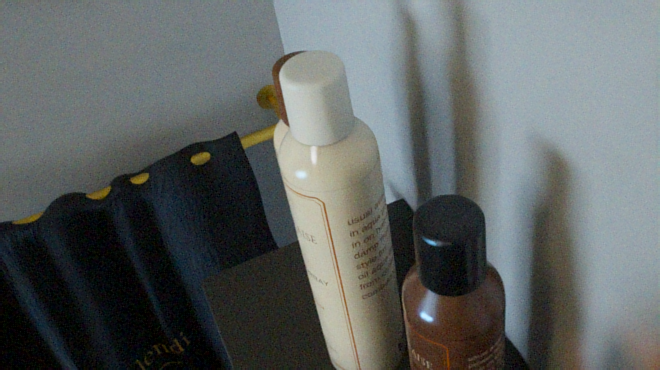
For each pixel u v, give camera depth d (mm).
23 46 735
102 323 874
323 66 353
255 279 575
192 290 927
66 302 842
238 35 820
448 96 445
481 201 458
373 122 618
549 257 397
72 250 802
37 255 796
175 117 852
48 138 806
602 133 305
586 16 286
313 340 526
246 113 887
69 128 808
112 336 891
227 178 826
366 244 408
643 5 253
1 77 745
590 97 304
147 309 926
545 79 332
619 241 324
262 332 537
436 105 469
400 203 611
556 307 412
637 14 258
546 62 326
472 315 342
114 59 781
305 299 554
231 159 815
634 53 267
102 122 820
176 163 800
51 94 777
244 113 886
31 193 839
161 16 772
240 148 816
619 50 274
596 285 359
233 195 845
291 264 580
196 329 988
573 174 340
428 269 333
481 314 343
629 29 265
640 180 293
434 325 346
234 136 813
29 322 850
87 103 799
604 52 283
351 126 372
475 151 438
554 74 323
